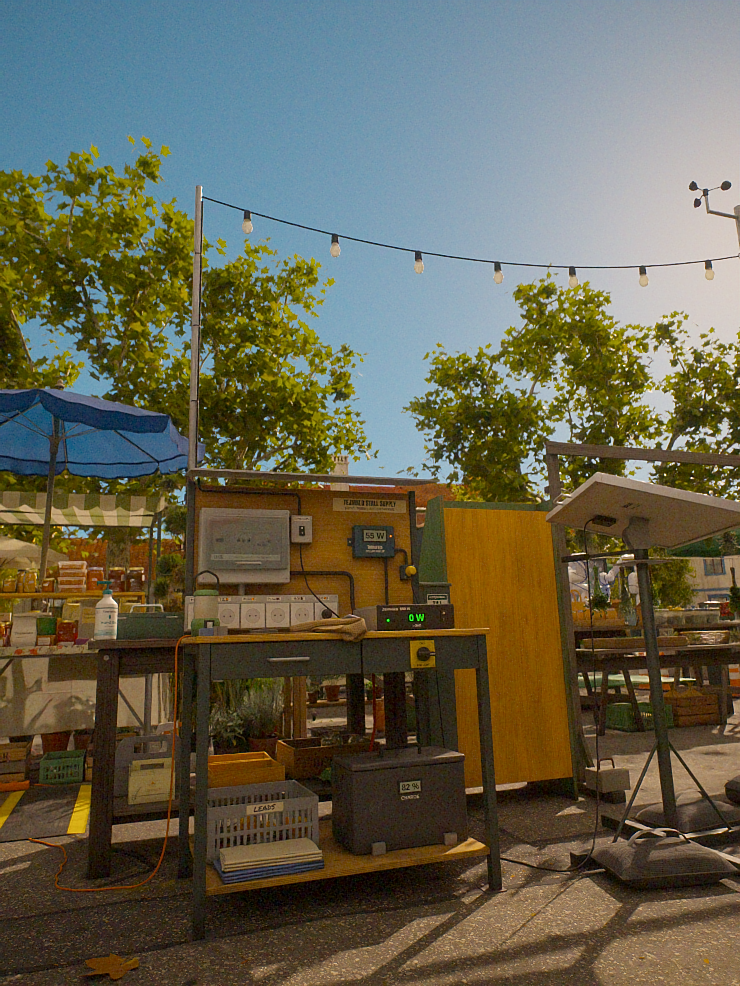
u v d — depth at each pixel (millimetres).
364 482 2652
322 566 2577
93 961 1618
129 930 1817
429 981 1501
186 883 2159
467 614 3078
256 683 4400
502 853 2358
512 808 2959
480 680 2134
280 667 1945
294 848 1926
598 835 2531
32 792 3561
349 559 2617
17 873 2305
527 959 1588
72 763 3817
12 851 2556
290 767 2706
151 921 1872
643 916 1806
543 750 3061
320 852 1894
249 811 2021
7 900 2061
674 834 2324
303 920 1844
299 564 2550
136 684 4593
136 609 4308
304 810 2208
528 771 3016
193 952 1676
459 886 2062
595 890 1997
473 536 3171
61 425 5186
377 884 2099
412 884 2090
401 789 2074
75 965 1627
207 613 2248
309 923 1827
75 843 2635
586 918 1804
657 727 2403
